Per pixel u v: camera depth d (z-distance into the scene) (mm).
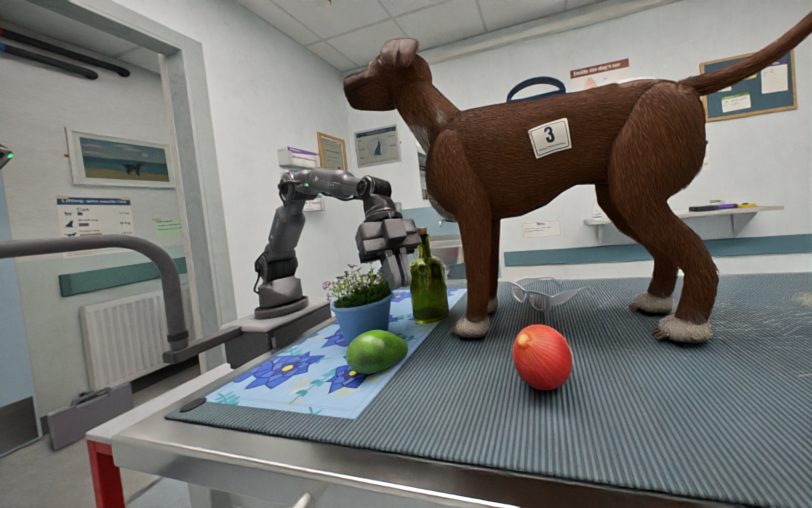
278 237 672
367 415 291
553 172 408
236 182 1449
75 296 1643
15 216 1480
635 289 596
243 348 673
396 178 2274
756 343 350
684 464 205
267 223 1592
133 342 1790
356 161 2363
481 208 420
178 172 1321
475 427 260
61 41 1679
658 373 311
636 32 1774
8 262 1422
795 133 1597
